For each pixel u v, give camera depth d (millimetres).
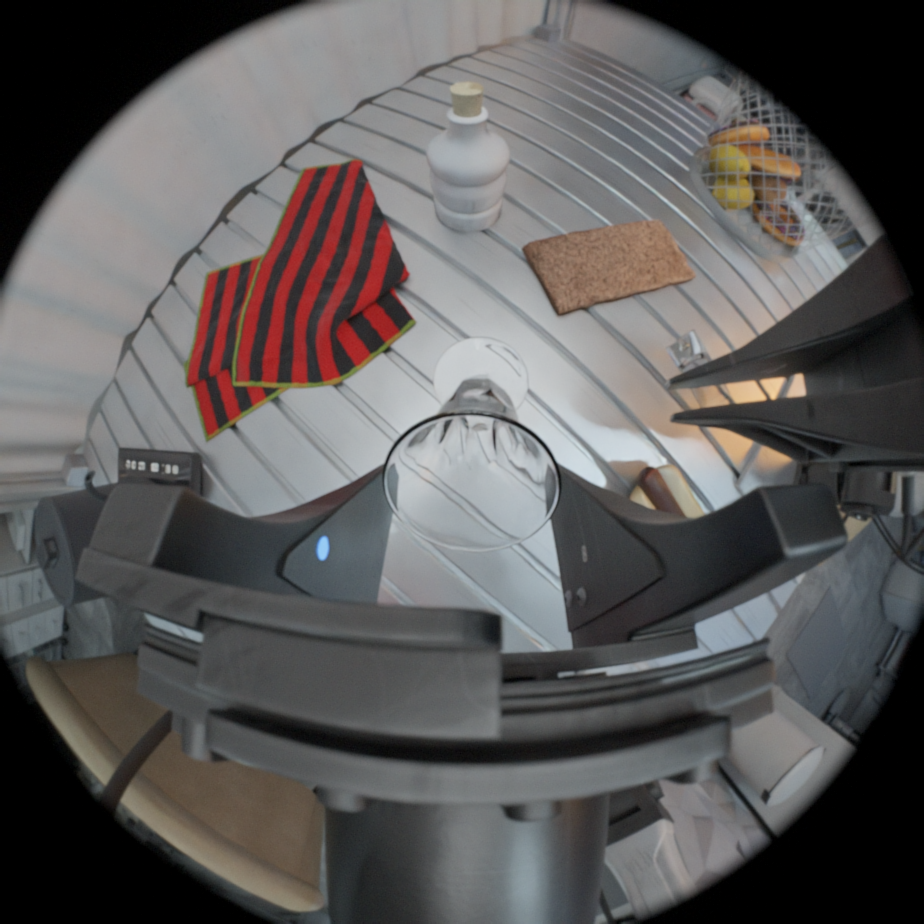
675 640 66
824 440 88
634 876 108
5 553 616
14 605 631
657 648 65
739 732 770
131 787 367
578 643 104
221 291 324
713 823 398
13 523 720
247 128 231
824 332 62
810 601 1071
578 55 297
